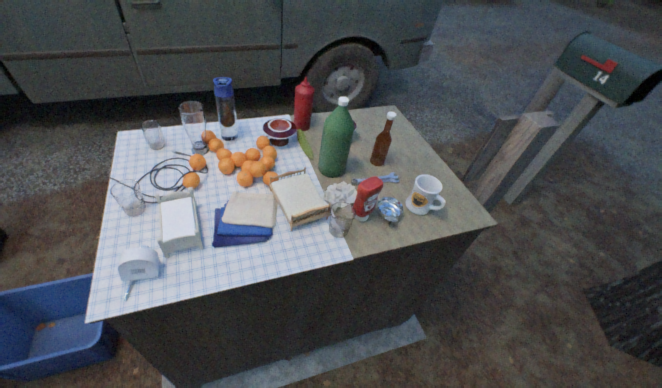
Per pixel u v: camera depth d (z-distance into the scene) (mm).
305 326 1343
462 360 1757
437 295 2017
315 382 1623
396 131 1449
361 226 1048
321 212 1007
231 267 904
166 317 919
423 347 1788
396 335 1820
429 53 3076
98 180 2452
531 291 2094
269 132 1241
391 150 1347
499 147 1262
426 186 1100
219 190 1105
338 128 1039
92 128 2880
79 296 1660
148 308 813
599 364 1804
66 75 2280
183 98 3348
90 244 2063
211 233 979
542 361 1789
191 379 1404
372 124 1472
